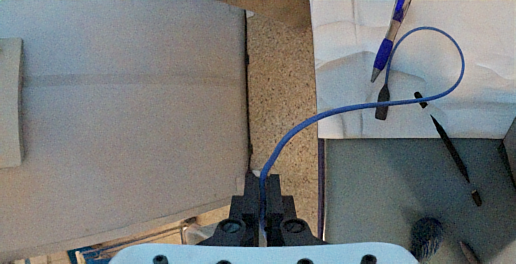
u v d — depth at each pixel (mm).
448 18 231
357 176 333
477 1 200
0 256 478
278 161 1271
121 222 886
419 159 278
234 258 71
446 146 247
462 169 235
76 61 740
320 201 522
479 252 222
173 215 1065
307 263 66
